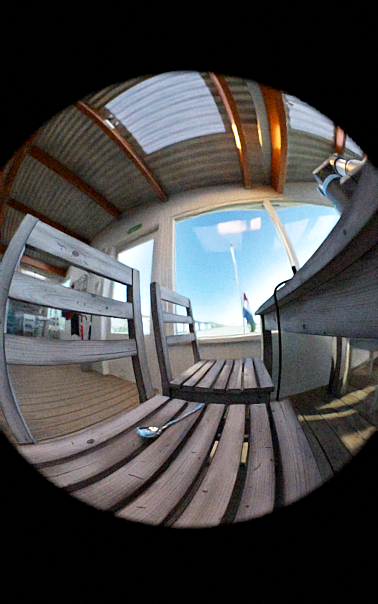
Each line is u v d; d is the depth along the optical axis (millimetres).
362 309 60
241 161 829
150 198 1750
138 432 144
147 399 305
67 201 1232
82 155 592
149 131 556
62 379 873
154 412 246
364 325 55
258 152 682
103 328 1581
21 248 88
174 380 471
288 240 941
